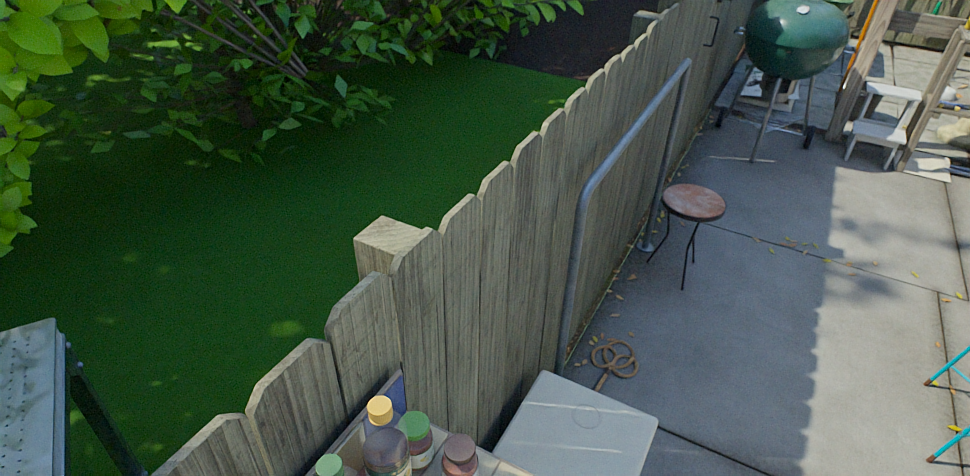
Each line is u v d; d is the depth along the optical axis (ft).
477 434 5.248
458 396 4.457
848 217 10.593
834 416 7.025
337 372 2.814
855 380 7.491
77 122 8.744
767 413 7.028
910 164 12.264
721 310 8.474
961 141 12.972
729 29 13.314
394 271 3.005
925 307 8.676
